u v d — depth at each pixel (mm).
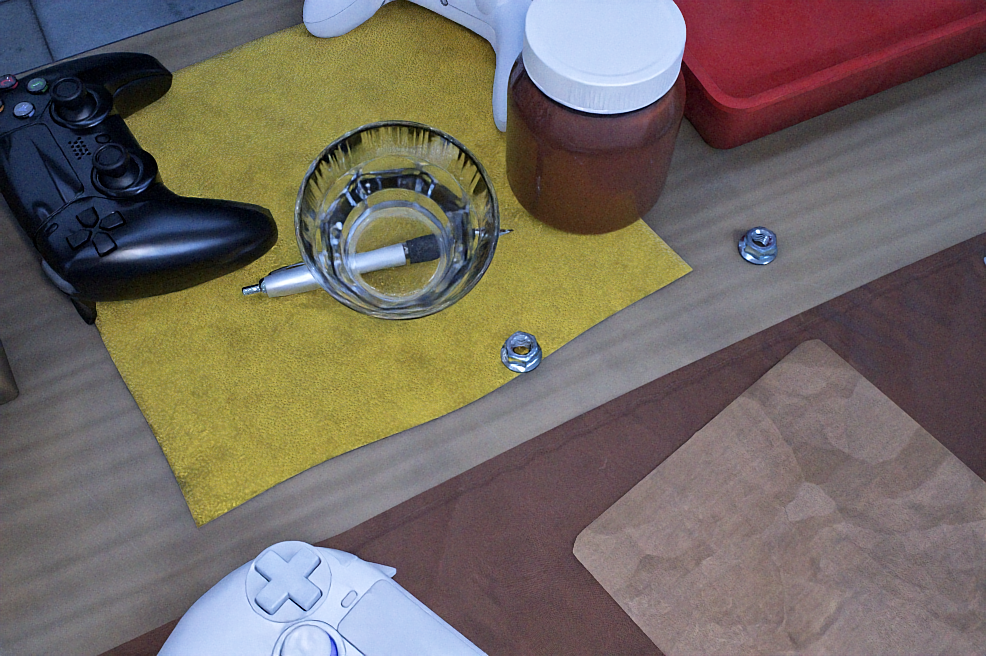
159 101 548
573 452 442
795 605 398
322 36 566
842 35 576
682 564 413
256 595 355
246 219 470
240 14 586
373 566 375
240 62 564
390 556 417
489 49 570
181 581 412
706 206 515
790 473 435
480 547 419
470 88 555
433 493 432
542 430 448
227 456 439
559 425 449
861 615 397
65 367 464
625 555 415
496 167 526
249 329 474
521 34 512
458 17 543
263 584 361
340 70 562
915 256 499
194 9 1870
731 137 516
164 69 535
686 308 482
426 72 562
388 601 361
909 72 543
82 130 472
